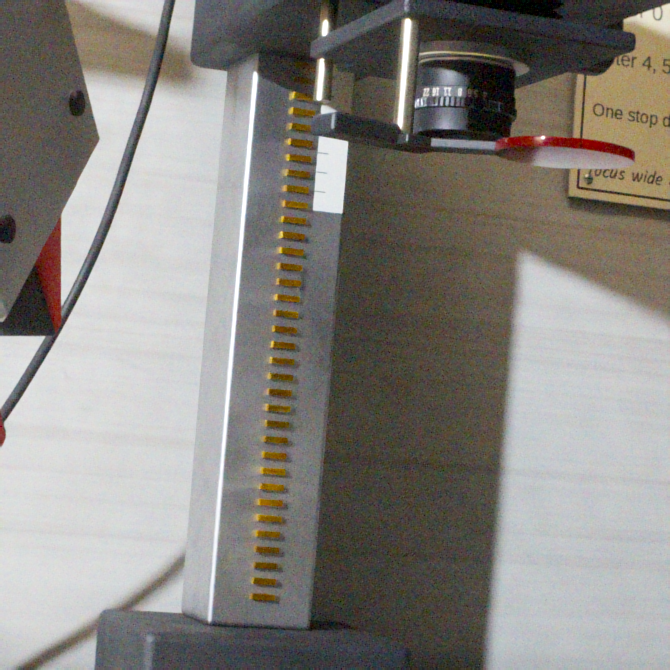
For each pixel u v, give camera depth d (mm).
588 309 1200
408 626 1157
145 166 1111
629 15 850
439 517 1165
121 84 1108
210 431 1029
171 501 1112
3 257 417
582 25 781
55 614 1088
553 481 1190
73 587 1092
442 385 1168
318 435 1025
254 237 1016
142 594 1105
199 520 1033
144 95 985
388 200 1159
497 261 1181
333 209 1031
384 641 1000
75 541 1093
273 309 1019
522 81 873
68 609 1091
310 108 1028
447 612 1165
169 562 1111
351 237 1151
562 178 1197
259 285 1017
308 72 1028
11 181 421
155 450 1110
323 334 1027
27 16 429
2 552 1080
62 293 1094
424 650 1160
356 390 1150
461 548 1169
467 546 1170
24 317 490
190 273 1119
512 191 1185
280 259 1021
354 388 1149
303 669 977
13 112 422
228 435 1009
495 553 1176
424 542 1162
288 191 1023
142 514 1106
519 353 1184
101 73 1104
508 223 1184
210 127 1124
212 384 1034
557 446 1191
